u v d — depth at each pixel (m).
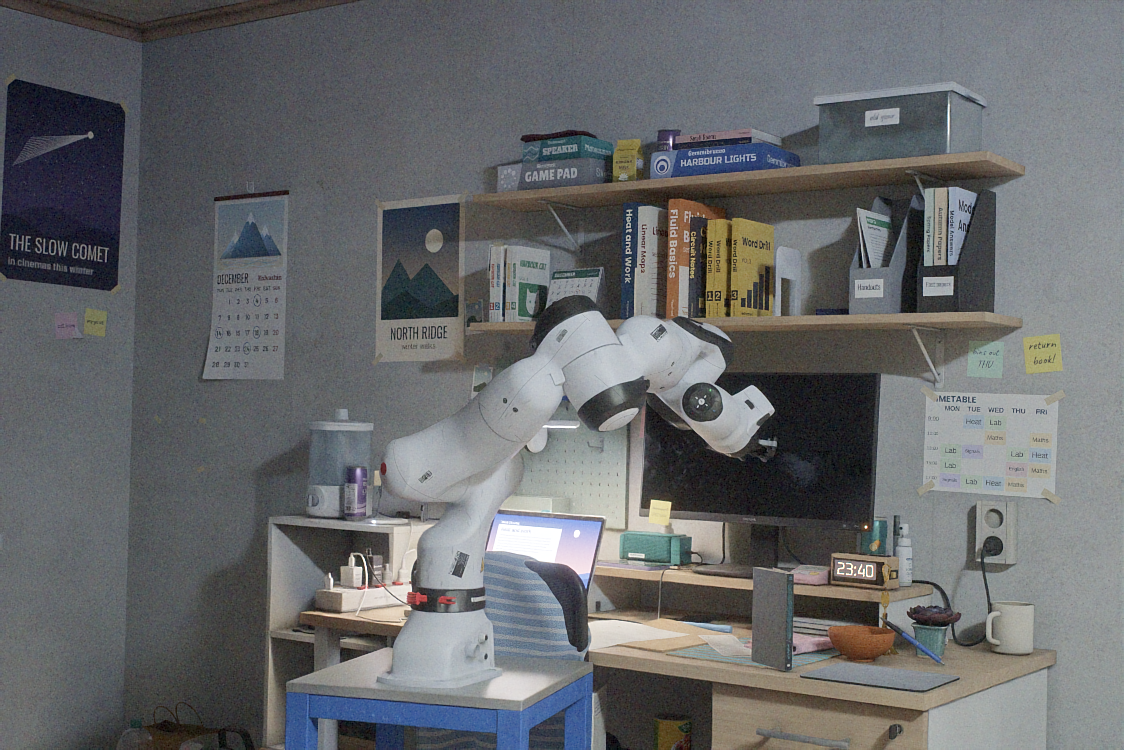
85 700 4.476
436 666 2.386
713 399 2.600
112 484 4.548
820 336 3.266
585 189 3.388
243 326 4.324
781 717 2.599
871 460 3.046
